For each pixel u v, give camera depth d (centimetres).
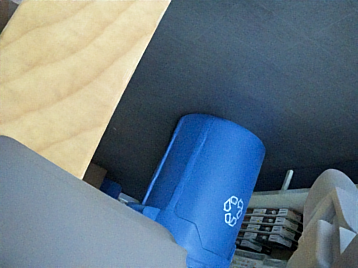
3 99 15.7
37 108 16.2
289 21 116.7
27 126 15.9
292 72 141.6
